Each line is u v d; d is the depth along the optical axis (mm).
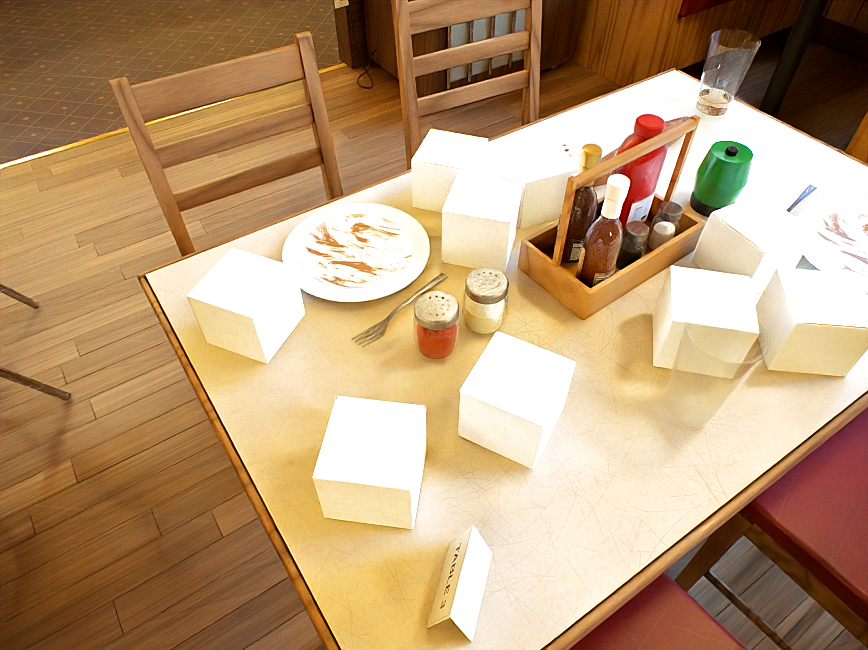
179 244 1367
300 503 700
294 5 3531
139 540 1453
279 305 816
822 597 991
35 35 3285
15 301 1976
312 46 1295
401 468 624
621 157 807
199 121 2698
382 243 985
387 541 670
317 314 893
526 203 980
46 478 1561
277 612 1345
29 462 1591
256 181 1394
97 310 1948
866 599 910
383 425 658
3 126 2679
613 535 673
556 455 739
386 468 624
